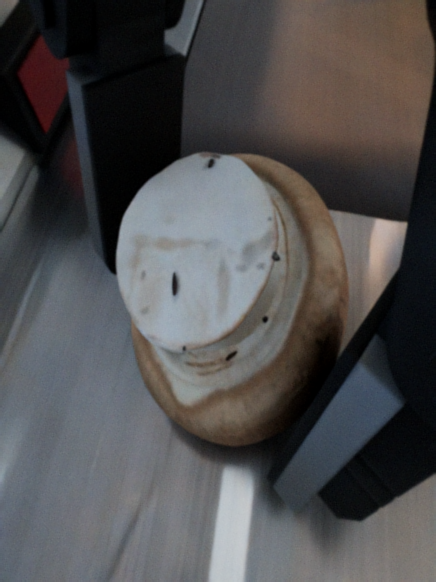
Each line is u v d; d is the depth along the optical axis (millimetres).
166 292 56
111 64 57
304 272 59
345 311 63
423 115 117
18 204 114
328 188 115
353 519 51
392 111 118
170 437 81
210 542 72
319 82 127
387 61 129
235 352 59
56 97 121
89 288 99
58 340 93
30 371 90
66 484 78
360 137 115
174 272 56
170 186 62
